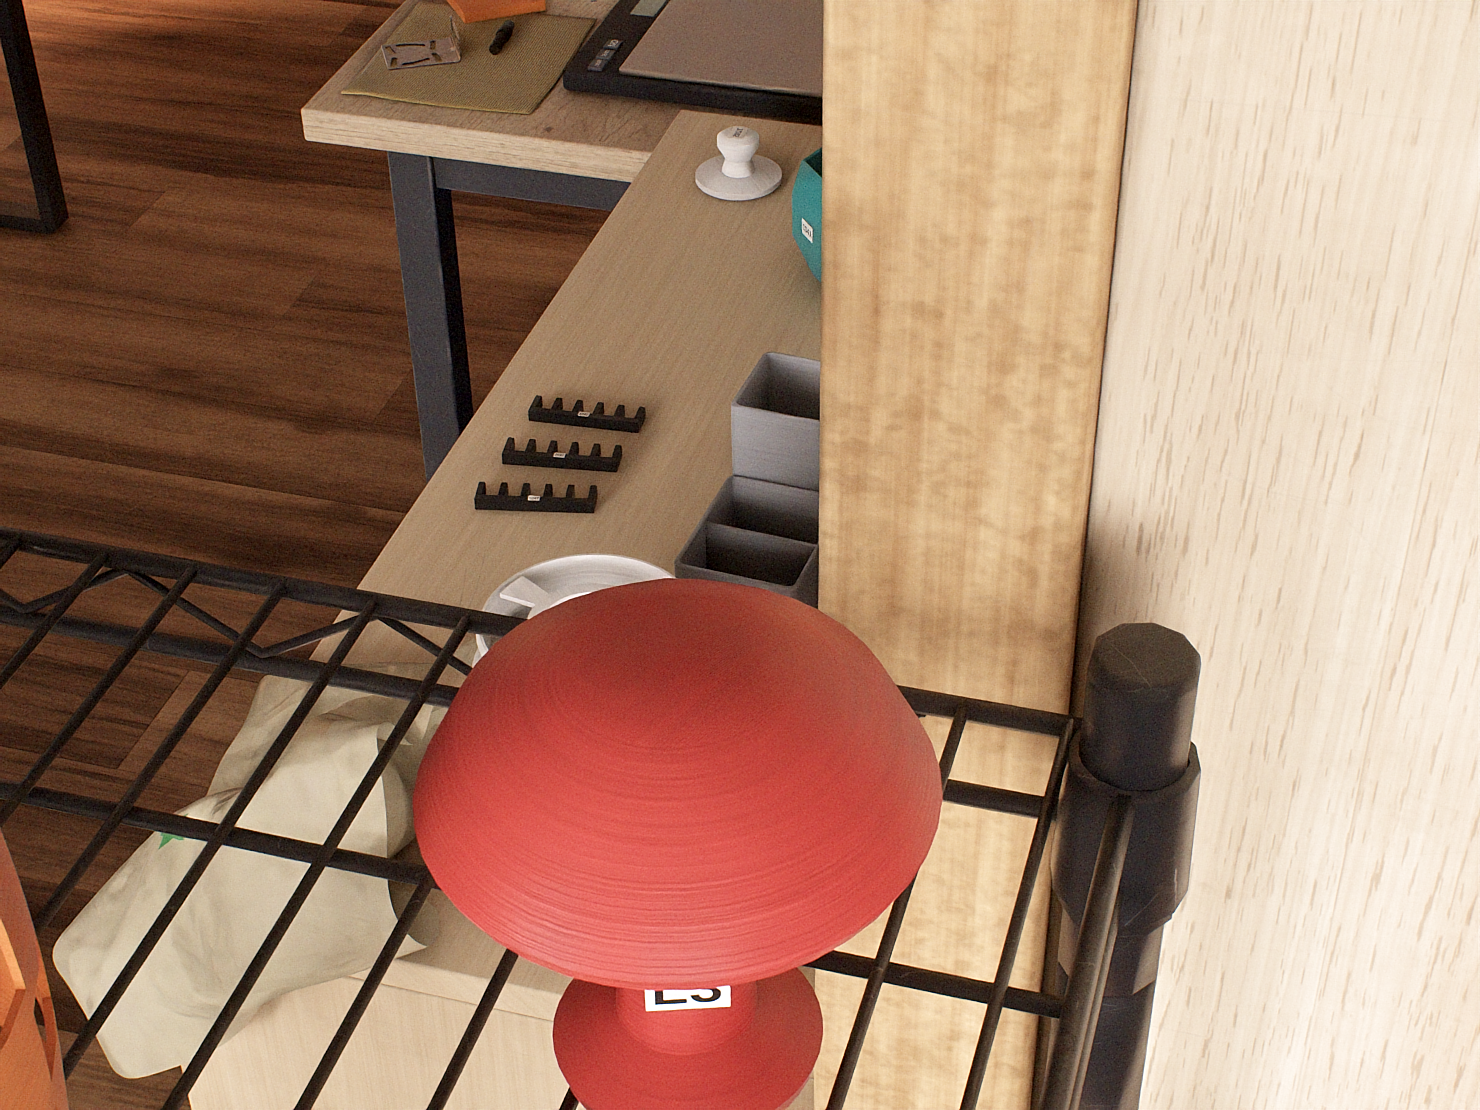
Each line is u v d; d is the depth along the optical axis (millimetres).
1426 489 519
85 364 3294
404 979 1076
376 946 1029
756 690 397
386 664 1215
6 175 3747
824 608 577
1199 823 598
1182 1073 655
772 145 1703
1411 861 585
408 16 2074
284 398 3217
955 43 476
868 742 400
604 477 1372
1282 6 462
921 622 571
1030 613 559
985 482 540
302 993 1104
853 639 425
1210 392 520
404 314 3389
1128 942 548
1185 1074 655
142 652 2782
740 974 383
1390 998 615
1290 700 565
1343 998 620
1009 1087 665
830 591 573
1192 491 537
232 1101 1176
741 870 380
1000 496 541
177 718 2686
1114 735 511
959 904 626
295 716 542
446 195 2017
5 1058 367
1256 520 537
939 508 548
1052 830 603
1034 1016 647
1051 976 647
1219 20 468
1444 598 535
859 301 520
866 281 517
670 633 407
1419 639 544
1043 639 563
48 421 3180
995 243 502
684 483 1366
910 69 483
